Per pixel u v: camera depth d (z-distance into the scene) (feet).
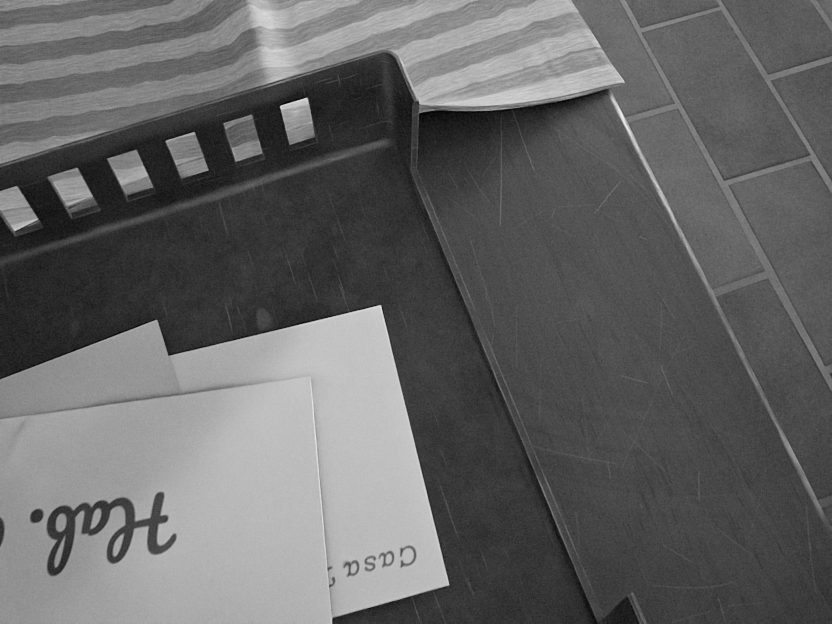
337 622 1.226
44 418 1.347
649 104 5.213
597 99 1.664
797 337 4.536
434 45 1.711
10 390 1.371
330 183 1.560
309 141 1.547
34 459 1.317
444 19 1.741
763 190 4.945
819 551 1.286
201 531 1.271
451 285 1.465
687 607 1.250
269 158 1.533
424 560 1.263
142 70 1.679
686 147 5.073
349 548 1.270
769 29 5.482
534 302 1.471
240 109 1.426
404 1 1.762
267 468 1.315
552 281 1.489
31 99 1.646
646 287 1.485
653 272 1.498
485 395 1.383
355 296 1.460
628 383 1.407
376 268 1.484
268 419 1.350
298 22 1.735
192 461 1.319
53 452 1.322
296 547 1.262
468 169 1.591
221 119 1.428
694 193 4.932
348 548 1.270
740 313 4.597
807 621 1.240
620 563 1.278
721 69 5.334
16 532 1.266
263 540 1.266
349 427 1.354
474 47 1.710
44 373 1.384
